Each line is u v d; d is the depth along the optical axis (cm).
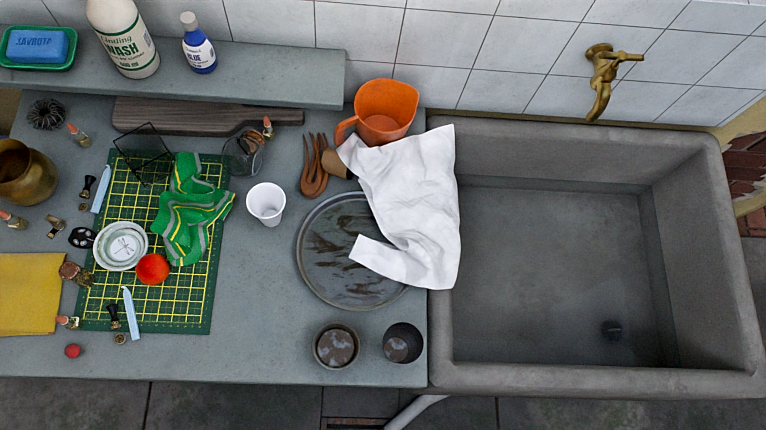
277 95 94.8
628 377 101.6
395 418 162.9
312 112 114.9
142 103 108.8
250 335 98.1
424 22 92.2
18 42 90.0
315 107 96.3
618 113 118.2
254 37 97.0
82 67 93.3
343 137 105.9
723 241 114.1
